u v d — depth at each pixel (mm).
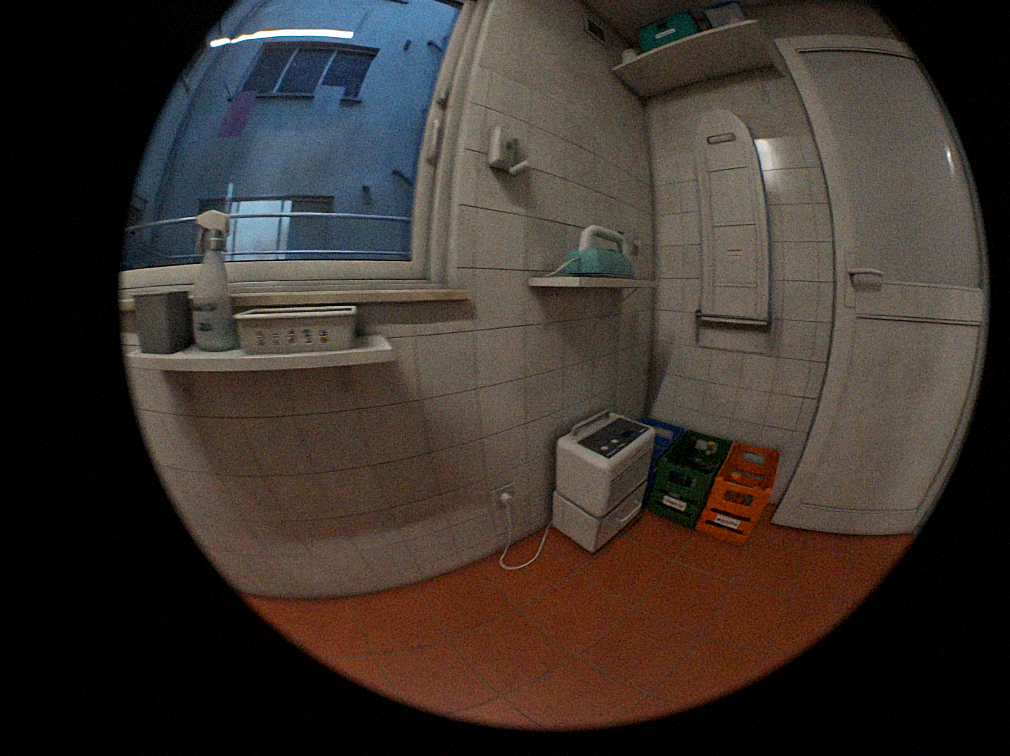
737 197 857
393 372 500
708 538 639
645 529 769
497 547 672
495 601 442
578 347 885
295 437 330
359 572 337
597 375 964
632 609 399
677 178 1102
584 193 874
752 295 842
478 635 294
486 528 647
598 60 924
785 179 733
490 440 667
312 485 332
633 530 774
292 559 206
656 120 1141
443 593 434
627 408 1085
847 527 292
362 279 532
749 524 548
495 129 600
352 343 350
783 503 574
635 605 414
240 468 203
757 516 535
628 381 1118
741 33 519
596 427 850
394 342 502
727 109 858
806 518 469
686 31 668
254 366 216
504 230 676
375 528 416
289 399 334
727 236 906
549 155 762
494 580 533
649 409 1245
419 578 460
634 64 897
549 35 724
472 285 625
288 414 327
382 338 444
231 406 226
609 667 183
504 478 698
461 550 578
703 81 906
